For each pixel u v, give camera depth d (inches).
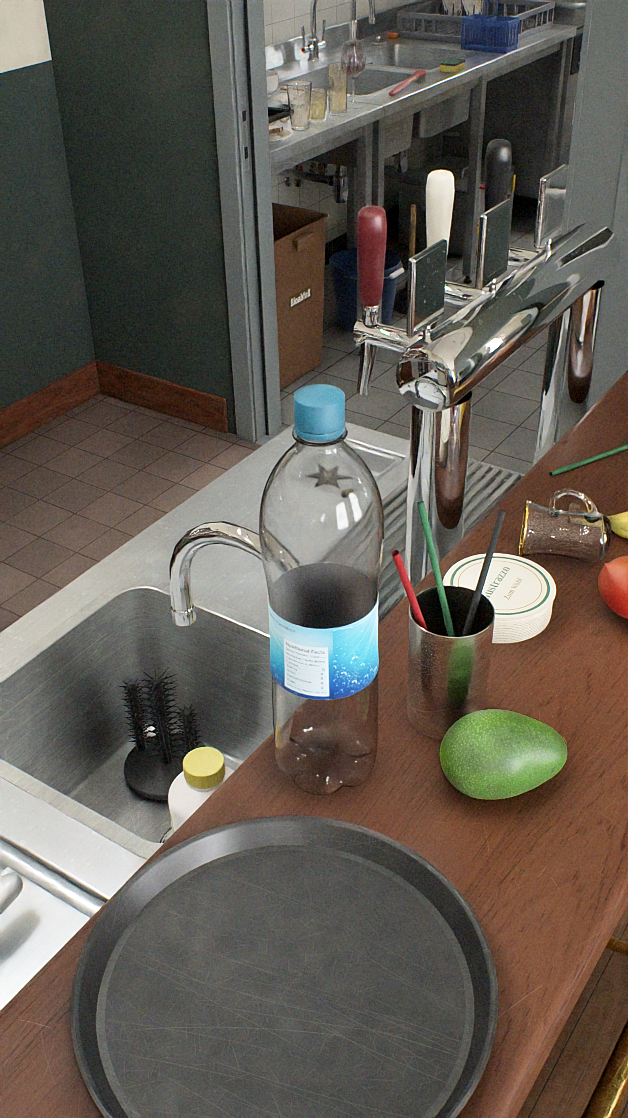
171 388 147.93
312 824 32.91
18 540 126.68
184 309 139.97
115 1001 28.89
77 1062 27.75
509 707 37.97
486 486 66.06
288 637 31.31
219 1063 27.41
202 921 30.86
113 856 44.02
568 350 56.54
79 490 135.41
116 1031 28.19
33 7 127.50
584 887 31.74
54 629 55.98
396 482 67.00
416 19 183.69
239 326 135.34
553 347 57.03
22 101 130.33
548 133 198.13
